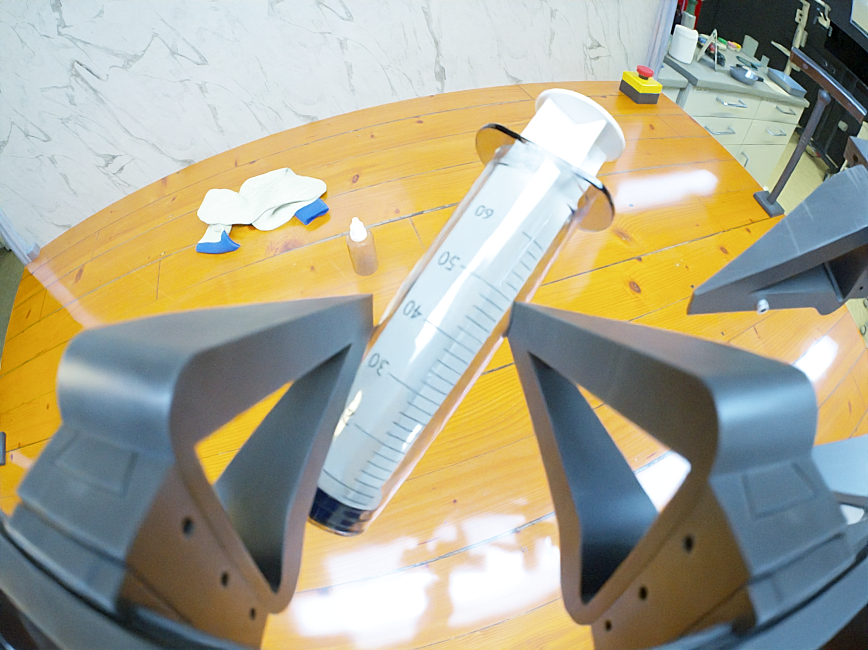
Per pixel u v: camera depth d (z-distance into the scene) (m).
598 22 0.641
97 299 0.492
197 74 0.505
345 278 0.492
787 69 2.086
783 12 1.810
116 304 0.485
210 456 0.380
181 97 0.525
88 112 0.438
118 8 0.318
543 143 0.108
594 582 0.056
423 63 0.654
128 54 0.402
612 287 0.480
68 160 0.482
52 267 0.541
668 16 0.606
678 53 0.905
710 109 1.006
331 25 0.532
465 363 0.100
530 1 0.580
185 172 0.635
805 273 0.085
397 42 0.600
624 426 0.392
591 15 0.624
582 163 0.113
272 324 0.052
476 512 0.355
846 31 1.124
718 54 0.964
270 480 0.064
